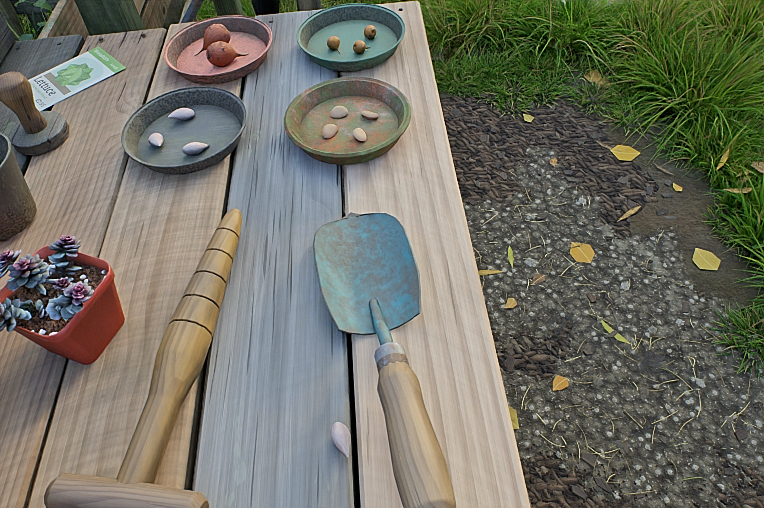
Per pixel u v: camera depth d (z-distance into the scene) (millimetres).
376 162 635
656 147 1765
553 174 1736
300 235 571
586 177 1722
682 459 1199
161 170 628
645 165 1740
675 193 1664
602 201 1659
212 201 607
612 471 1194
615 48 2125
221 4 1838
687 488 1163
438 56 2112
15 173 565
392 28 785
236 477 427
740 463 1186
